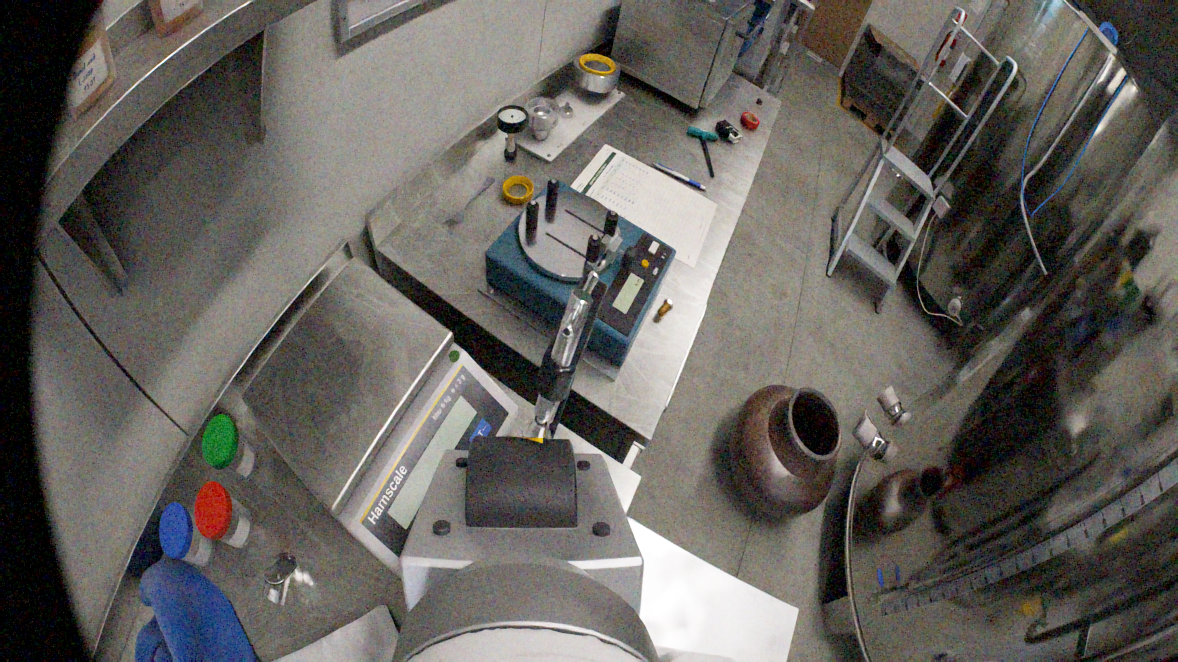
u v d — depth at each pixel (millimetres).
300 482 401
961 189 2022
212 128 261
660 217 850
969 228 2035
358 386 392
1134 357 447
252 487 368
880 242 2701
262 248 408
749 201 2552
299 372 372
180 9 124
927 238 2322
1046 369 713
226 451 319
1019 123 1561
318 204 488
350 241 592
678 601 613
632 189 872
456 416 456
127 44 107
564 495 132
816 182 2988
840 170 3264
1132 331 460
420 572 100
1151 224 424
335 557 379
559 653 67
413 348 435
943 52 1593
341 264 530
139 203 192
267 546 346
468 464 128
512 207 755
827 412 1383
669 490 1498
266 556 339
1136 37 1650
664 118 1069
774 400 1449
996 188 1807
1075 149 1326
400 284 665
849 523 1376
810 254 2470
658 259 698
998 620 694
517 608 76
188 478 307
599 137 942
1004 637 670
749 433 1387
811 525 1572
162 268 248
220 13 149
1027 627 611
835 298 2332
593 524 134
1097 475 502
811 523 1577
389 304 451
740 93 1314
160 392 275
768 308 2114
